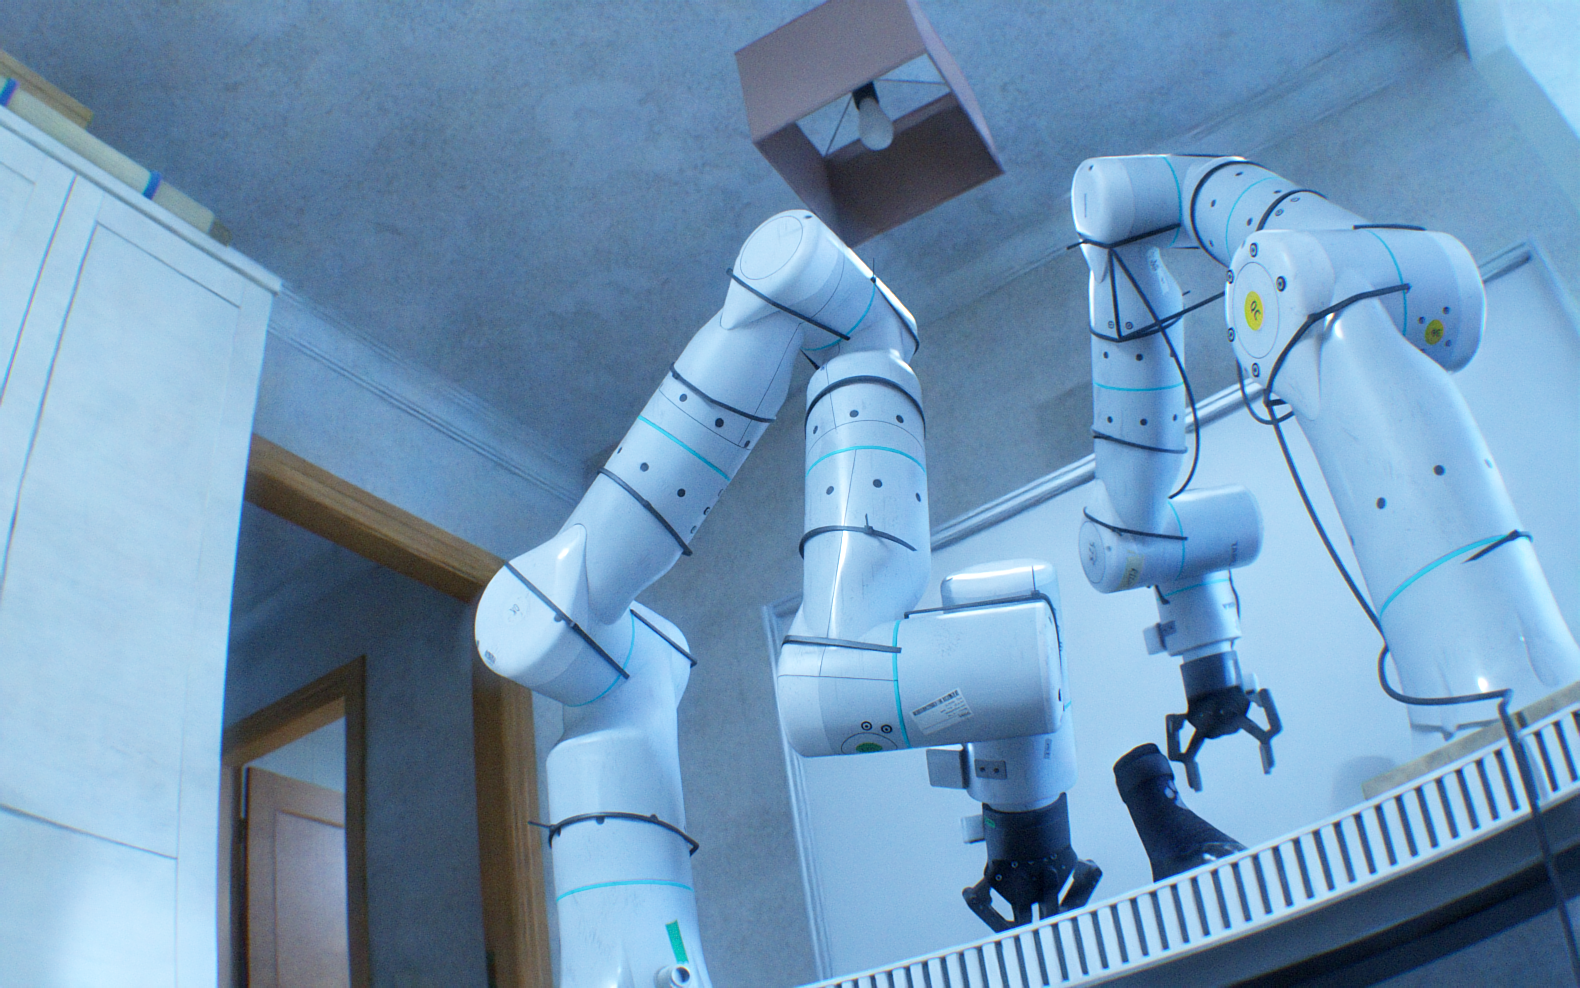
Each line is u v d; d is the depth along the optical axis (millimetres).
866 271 1091
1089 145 2612
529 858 2614
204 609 1606
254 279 1965
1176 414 1228
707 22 2215
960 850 2089
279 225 2465
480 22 2129
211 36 2015
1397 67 2371
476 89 2263
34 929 1144
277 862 3708
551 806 1024
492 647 1036
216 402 1795
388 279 2670
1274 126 2524
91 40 1941
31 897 1162
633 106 2367
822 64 1736
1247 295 829
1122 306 1196
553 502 3336
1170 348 1144
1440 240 801
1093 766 2005
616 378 3101
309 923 3699
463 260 2661
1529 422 1731
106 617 1451
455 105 2287
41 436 1460
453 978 2665
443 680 3115
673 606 3085
